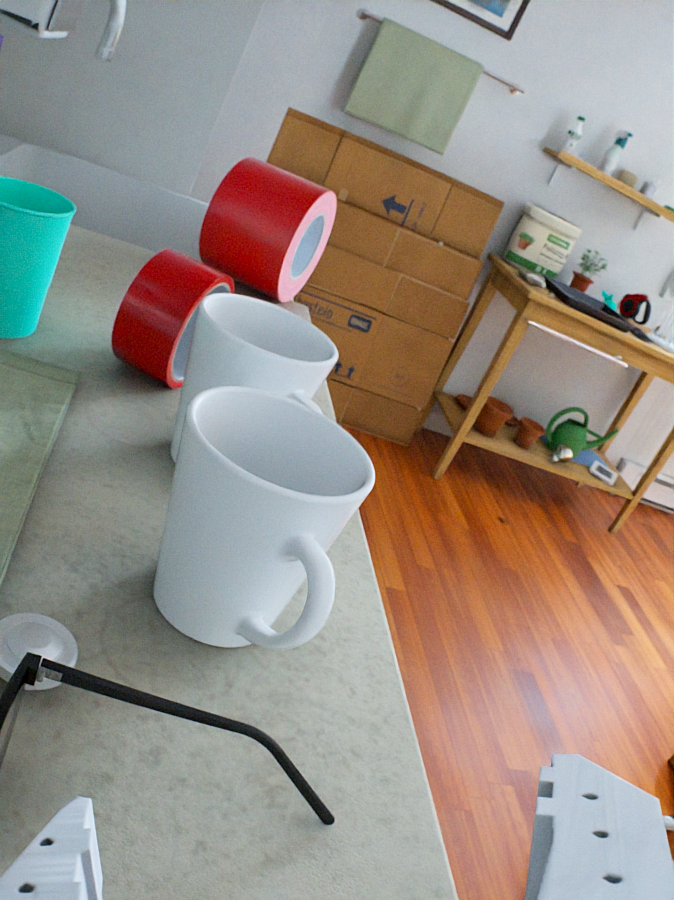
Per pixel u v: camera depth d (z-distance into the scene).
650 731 2.043
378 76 2.436
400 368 2.892
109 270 0.709
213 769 0.292
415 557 2.330
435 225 2.758
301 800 0.296
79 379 0.509
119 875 0.235
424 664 1.900
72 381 0.488
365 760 0.330
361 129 2.602
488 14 2.426
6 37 1.145
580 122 2.600
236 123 2.214
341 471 0.364
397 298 2.783
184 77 1.236
